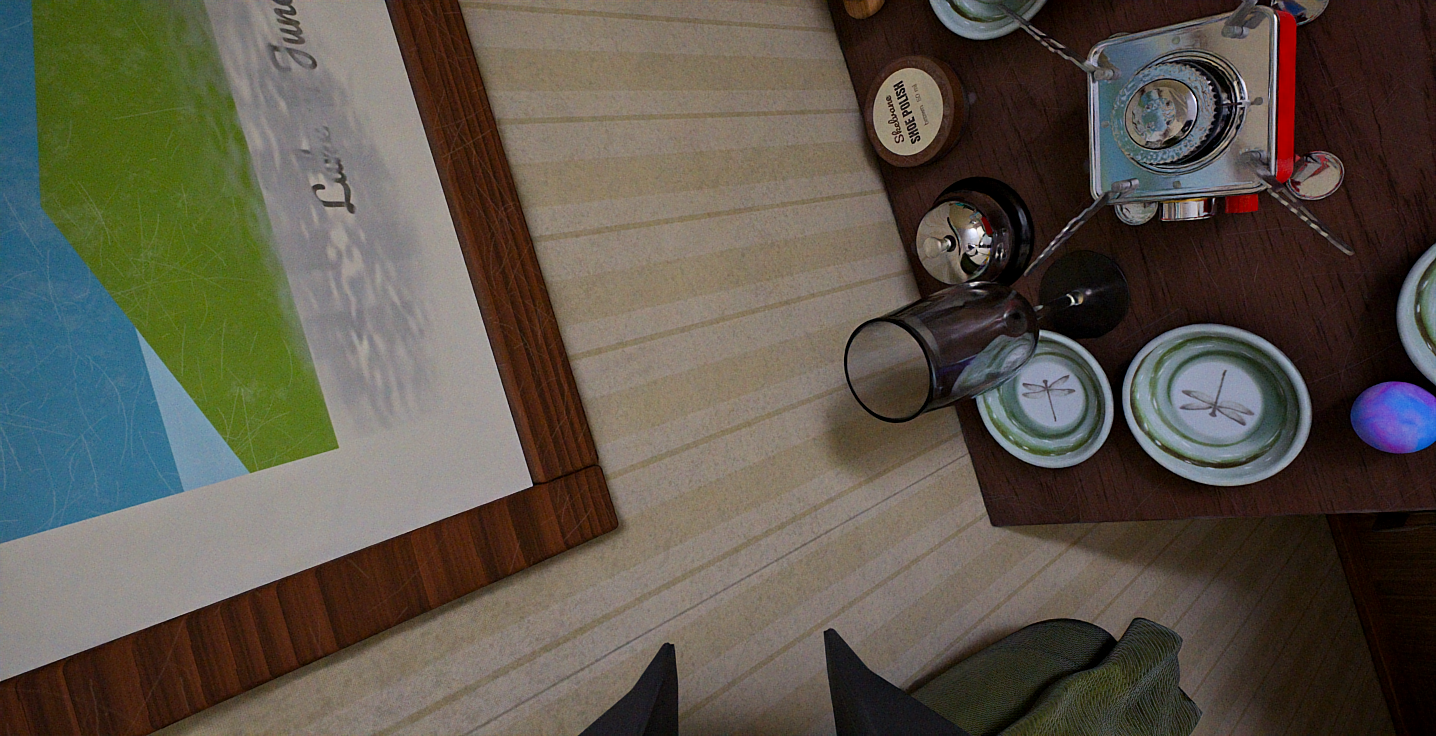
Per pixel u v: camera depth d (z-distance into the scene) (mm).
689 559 433
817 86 587
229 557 295
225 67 329
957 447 602
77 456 274
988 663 455
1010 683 422
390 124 367
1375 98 383
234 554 296
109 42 305
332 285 337
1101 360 512
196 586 287
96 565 271
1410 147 377
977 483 608
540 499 364
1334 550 1067
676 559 428
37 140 285
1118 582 706
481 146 383
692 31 518
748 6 558
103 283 289
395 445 340
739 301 495
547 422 374
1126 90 396
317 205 339
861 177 597
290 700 308
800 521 489
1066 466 522
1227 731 774
